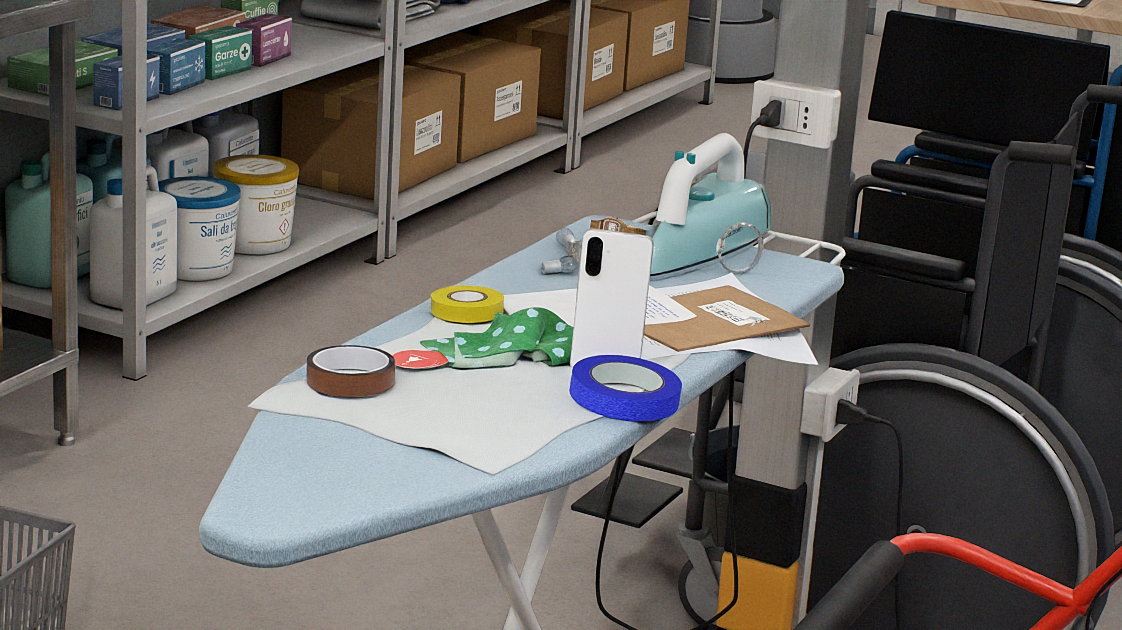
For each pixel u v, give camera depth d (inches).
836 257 117.99
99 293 187.84
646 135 269.67
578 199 242.68
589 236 95.68
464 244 225.36
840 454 139.34
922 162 164.72
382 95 213.49
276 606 149.42
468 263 219.79
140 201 180.68
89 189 193.19
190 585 151.46
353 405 92.48
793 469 131.78
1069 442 132.40
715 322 104.60
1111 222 160.05
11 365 165.84
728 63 296.51
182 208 192.66
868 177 155.70
